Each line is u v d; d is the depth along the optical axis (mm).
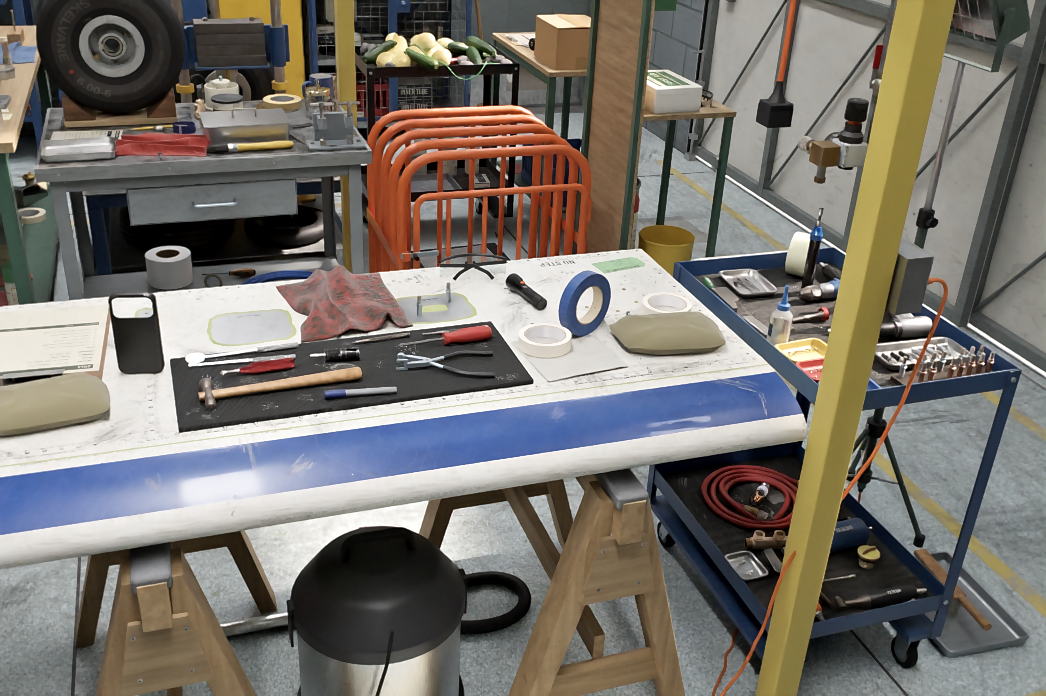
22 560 1515
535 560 2767
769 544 2520
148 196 3113
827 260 2648
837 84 4715
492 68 4372
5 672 2338
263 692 2321
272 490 1633
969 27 2413
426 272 2328
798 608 2049
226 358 1918
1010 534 2966
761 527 2592
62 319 2040
